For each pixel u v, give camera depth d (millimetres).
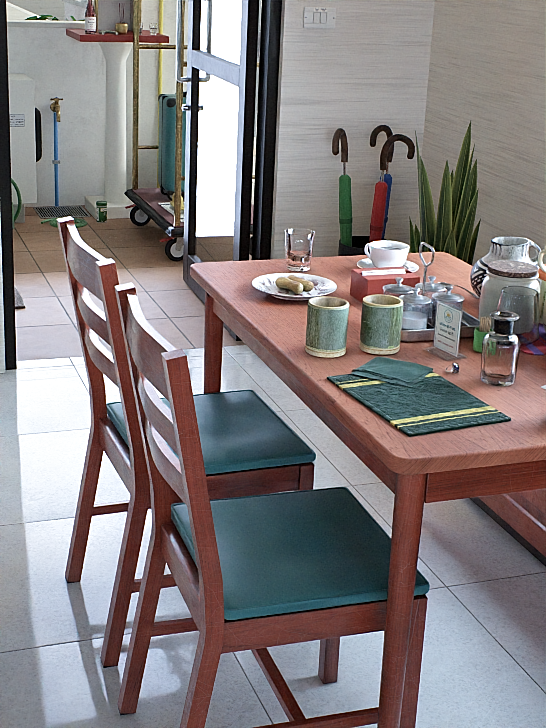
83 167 6861
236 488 2538
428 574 3007
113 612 2523
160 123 6196
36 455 3589
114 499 3331
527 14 3745
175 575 2195
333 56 4259
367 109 4370
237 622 1975
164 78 6845
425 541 3174
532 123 3763
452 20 4203
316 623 2025
